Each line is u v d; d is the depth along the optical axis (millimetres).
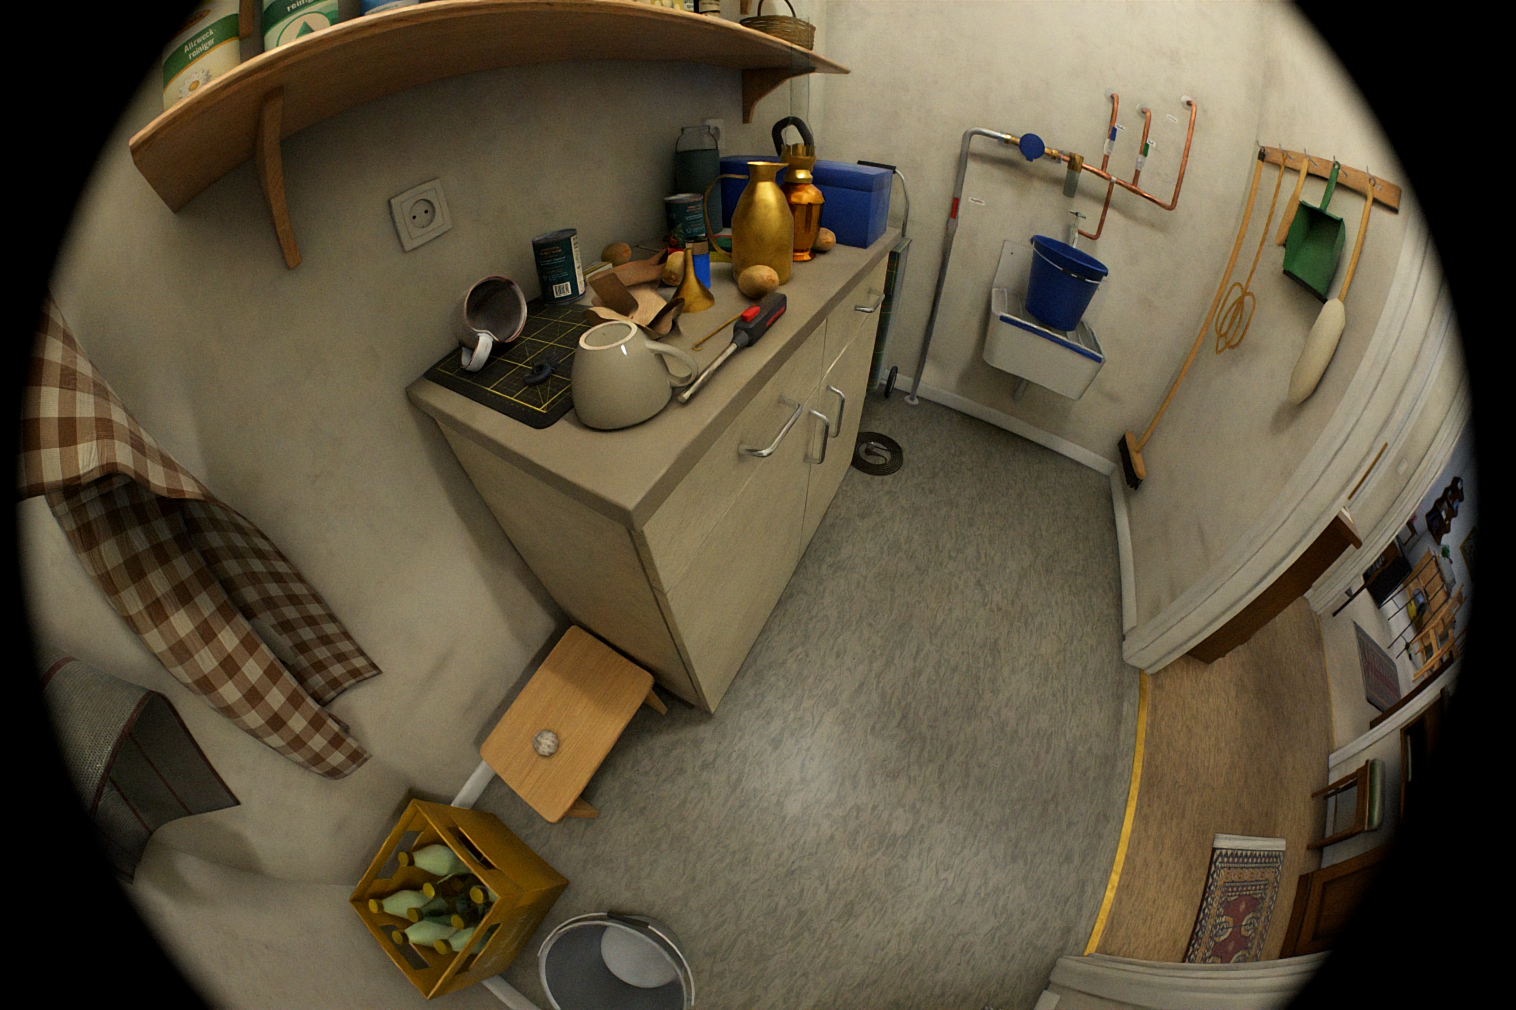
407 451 487
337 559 411
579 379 325
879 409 1749
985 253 1247
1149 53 355
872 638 1104
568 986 409
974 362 1573
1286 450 420
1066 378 1117
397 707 552
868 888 682
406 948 352
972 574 1218
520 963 509
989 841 713
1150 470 1143
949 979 484
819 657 1076
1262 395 520
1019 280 1232
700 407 369
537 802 629
